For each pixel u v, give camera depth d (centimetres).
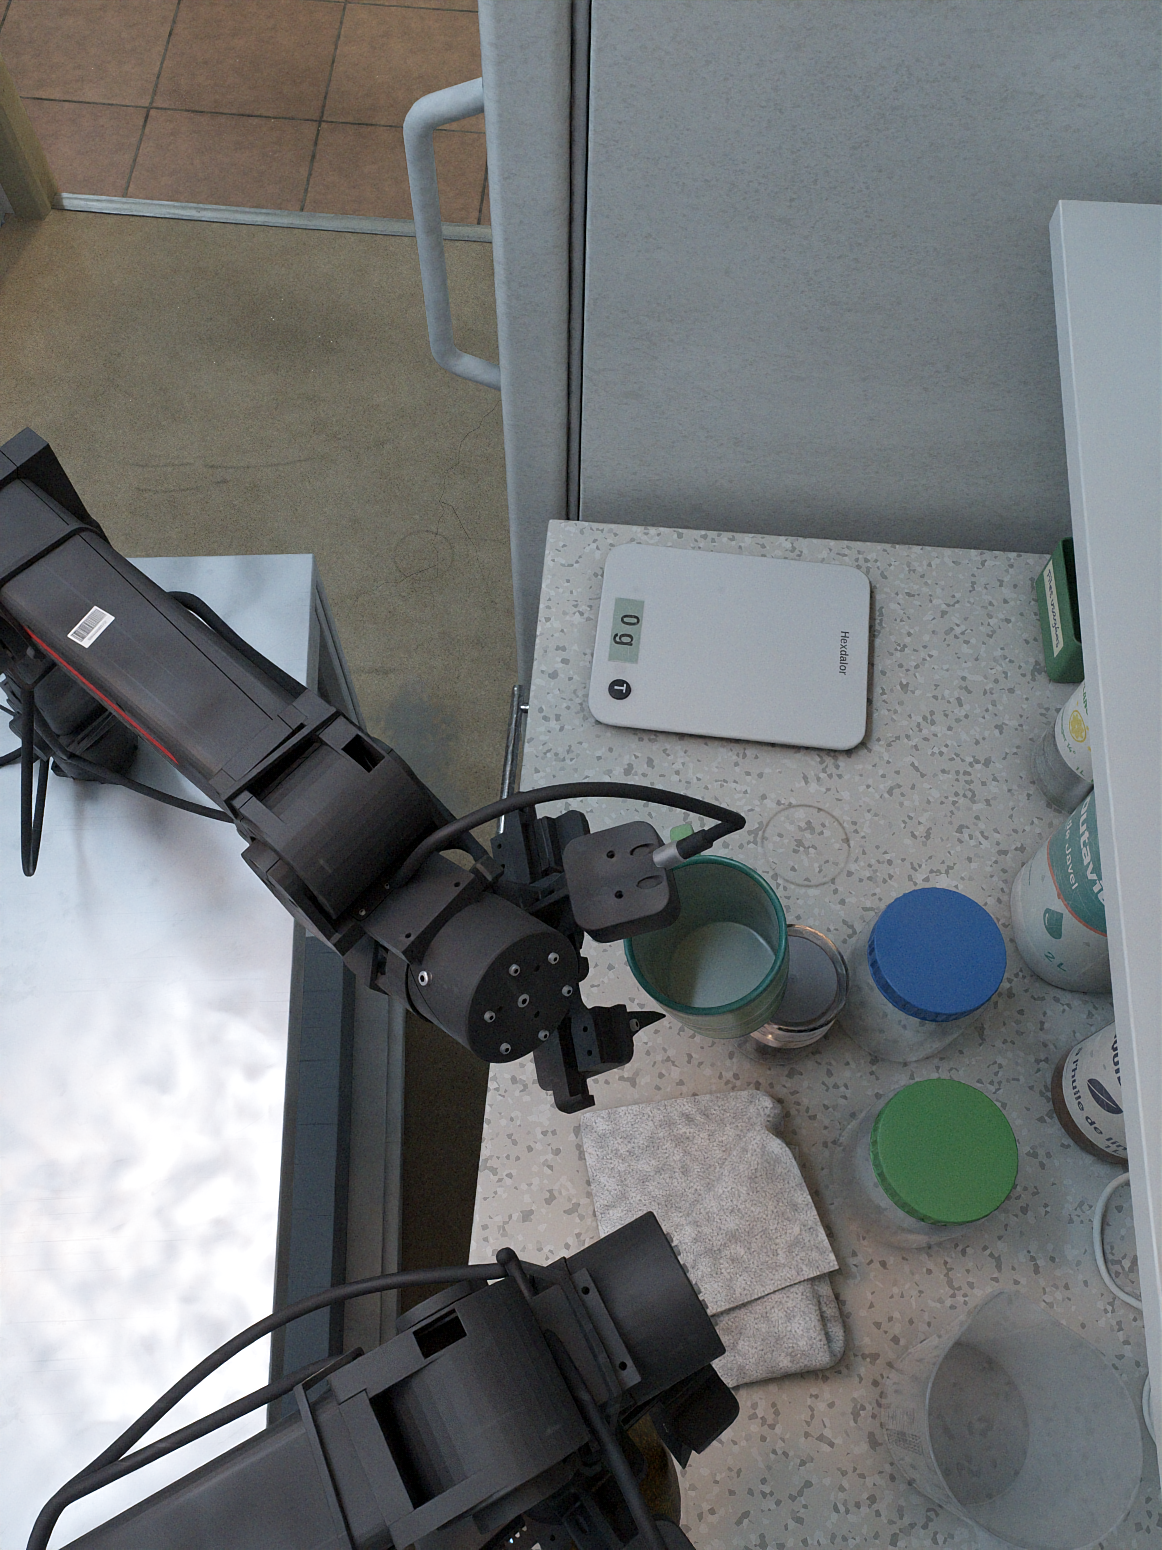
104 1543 44.0
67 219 245.1
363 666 207.7
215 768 55.3
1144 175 81.0
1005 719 106.2
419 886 57.0
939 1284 88.9
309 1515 44.2
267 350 233.3
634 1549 53.2
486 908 56.3
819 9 73.0
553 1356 50.4
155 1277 88.5
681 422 104.7
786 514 114.6
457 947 54.8
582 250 91.4
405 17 268.0
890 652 108.7
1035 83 76.0
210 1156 91.7
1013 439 103.5
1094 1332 87.8
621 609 108.0
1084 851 85.0
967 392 99.1
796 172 82.6
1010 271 88.4
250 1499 44.4
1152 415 73.6
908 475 108.5
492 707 205.0
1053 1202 91.1
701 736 105.4
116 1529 44.2
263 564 111.4
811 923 99.1
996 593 111.0
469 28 266.9
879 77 76.4
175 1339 87.0
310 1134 153.8
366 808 54.4
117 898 99.2
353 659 208.2
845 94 77.5
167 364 231.8
